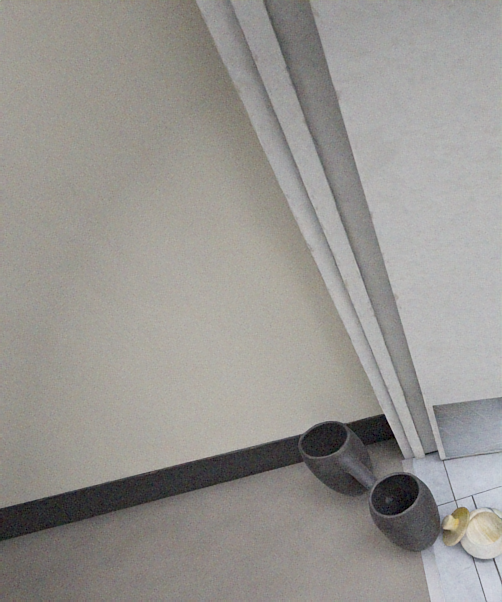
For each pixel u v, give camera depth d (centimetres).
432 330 53.3
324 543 73.0
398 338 57.8
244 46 29.6
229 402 66.9
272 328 58.3
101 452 66.3
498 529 72.9
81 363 52.8
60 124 34.8
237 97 37.2
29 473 64.8
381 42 28.8
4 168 35.9
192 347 56.4
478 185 38.4
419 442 81.2
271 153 35.3
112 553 72.6
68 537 75.1
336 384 71.9
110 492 74.1
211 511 78.5
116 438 65.0
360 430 84.6
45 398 55.1
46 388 54.0
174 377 59.4
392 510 68.0
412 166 36.1
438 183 37.7
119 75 33.7
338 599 65.7
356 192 40.2
